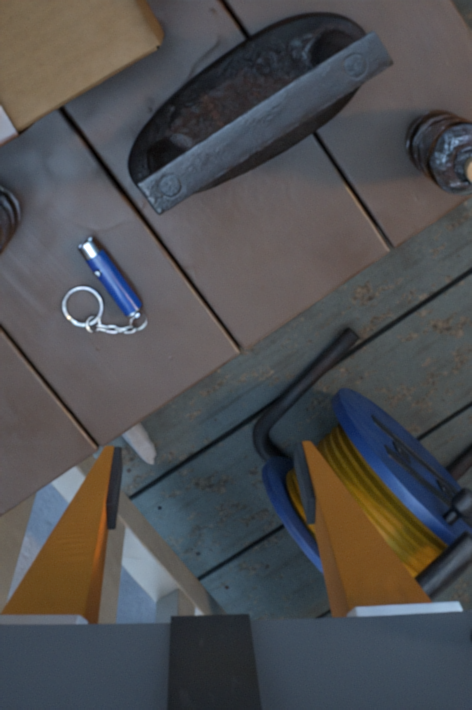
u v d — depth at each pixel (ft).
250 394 3.958
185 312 2.064
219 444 4.024
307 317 3.863
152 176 1.658
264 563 4.213
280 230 2.016
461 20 1.890
